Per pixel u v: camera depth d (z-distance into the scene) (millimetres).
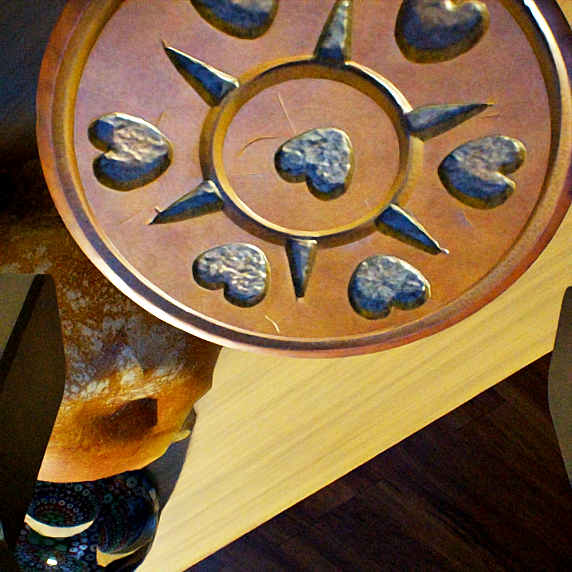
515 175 208
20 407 137
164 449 322
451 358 348
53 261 274
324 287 226
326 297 228
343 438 372
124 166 211
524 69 194
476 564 1765
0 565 97
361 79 197
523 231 217
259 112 201
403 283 227
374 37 191
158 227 218
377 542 1736
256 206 214
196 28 190
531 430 1566
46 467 297
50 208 286
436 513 1687
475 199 214
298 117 201
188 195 214
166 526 404
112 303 275
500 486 1644
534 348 344
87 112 201
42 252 275
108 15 190
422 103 199
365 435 371
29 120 296
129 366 280
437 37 193
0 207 289
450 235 217
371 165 207
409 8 189
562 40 191
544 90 196
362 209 214
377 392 358
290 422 368
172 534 407
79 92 199
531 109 199
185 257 222
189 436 373
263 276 227
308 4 187
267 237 219
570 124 201
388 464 1619
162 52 193
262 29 191
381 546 1742
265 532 1726
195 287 227
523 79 195
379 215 217
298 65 196
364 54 193
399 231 219
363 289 229
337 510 1688
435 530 1713
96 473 309
